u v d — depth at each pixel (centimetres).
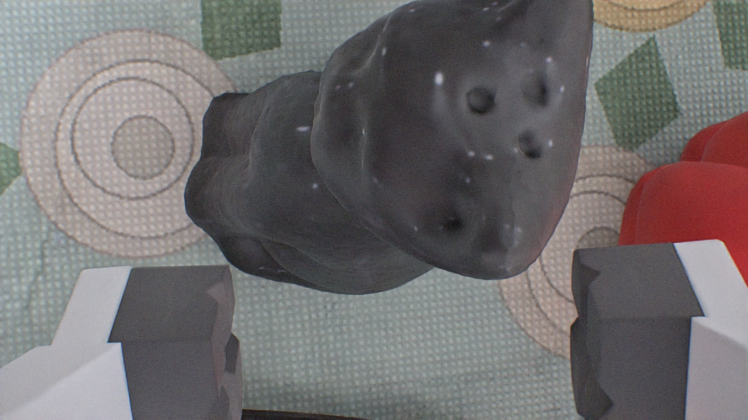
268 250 23.6
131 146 24.8
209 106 24.6
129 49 24.8
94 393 11.7
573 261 13.4
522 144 15.5
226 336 13.2
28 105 24.4
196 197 24.1
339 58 16.6
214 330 12.2
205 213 23.9
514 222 14.5
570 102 15.9
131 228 24.8
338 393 25.7
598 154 27.2
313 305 25.6
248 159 21.5
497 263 14.5
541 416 26.8
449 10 15.9
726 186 22.6
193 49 25.1
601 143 27.2
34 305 24.3
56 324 24.4
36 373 11.4
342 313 25.8
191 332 12.0
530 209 14.8
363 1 26.0
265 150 20.2
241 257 24.4
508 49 15.4
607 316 11.9
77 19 24.6
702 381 11.9
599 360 12.1
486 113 15.3
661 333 11.9
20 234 24.3
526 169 15.2
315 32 25.7
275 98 20.6
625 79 27.4
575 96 15.9
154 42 25.0
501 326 26.6
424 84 15.3
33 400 11.0
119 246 24.7
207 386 12.2
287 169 19.7
